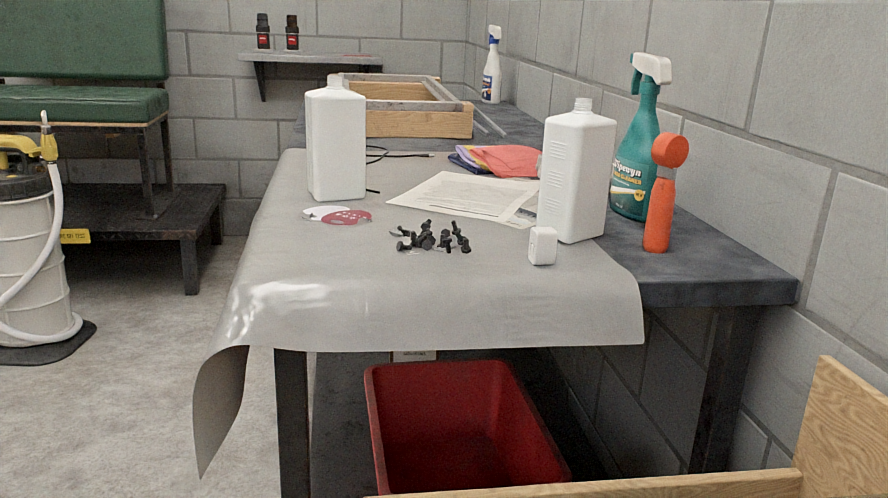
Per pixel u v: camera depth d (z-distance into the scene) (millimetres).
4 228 2125
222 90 3279
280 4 3186
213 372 816
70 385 2137
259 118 3350
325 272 855
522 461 1391
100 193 3111
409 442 1567
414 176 1356
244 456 1844
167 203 2988
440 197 1205
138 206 2948
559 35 1931
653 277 896
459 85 3441
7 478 1722
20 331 2225
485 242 994
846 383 791
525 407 1394
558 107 1942
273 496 1701
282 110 3353
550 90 2017
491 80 2386
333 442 1564
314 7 3213
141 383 2165
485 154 1463
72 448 1845
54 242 2199
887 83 772
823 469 831
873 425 751
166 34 2962
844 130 839
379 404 1525
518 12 2369
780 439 969
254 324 763
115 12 2851
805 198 912
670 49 1280
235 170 3418
